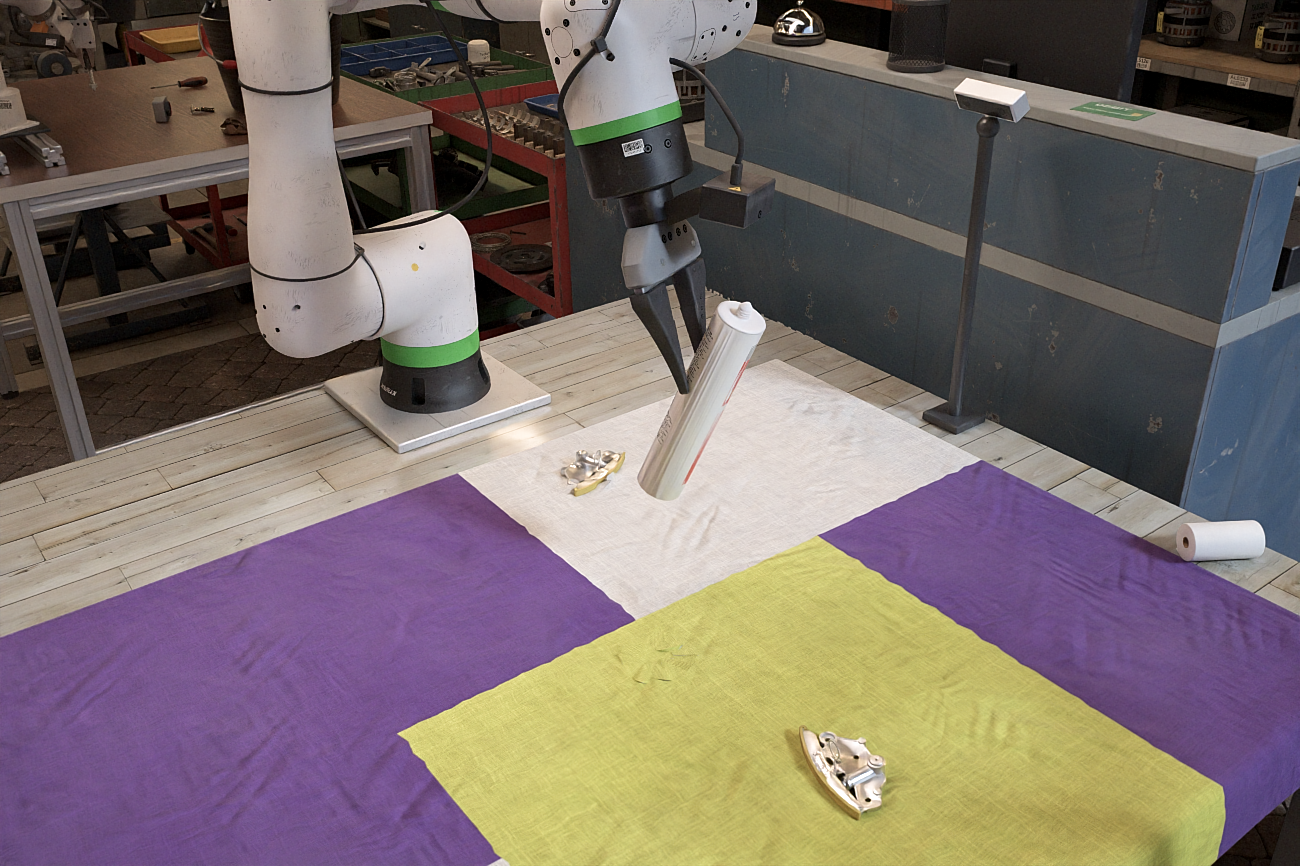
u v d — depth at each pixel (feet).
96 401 11.499
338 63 9.666
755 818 3.337
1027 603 4.177
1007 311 5.428
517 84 11.109
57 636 4.104
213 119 9.456
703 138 7.071
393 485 4.953
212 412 11.258
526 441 5.263
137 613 4.210
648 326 3.689
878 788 3.385
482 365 5.574
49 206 8.205
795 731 3.638
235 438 5.331
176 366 12.160
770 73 6.265
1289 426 5.311
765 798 3.402
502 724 3.686
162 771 3.534
